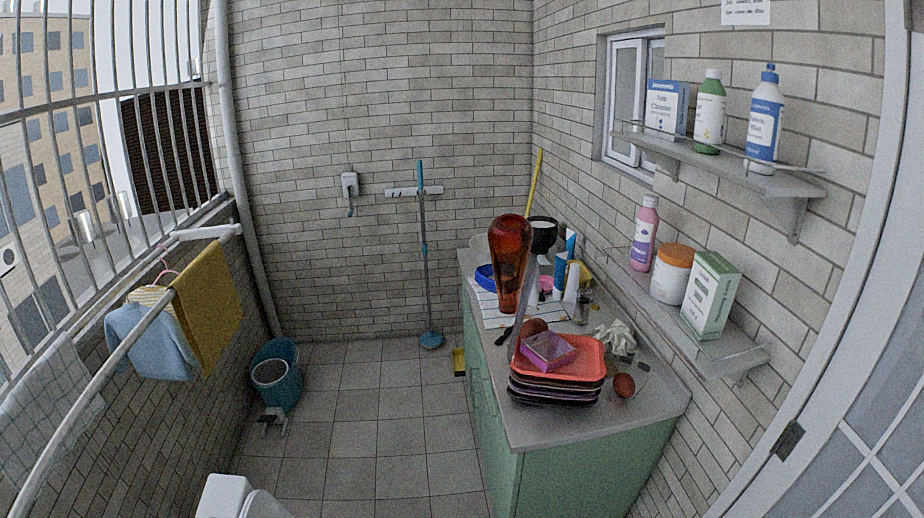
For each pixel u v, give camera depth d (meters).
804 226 0.520
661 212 1.000
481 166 2.186
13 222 0.536
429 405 2.039
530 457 0.880
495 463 1.234
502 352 1.154
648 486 1.055
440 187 2.194
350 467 1.637
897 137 0.298
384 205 2.203
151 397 1.077
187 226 1.564
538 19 1.776
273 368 2.001
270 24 1.657
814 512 0.429
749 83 0.599
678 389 0.916
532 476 0.924
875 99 0.324
